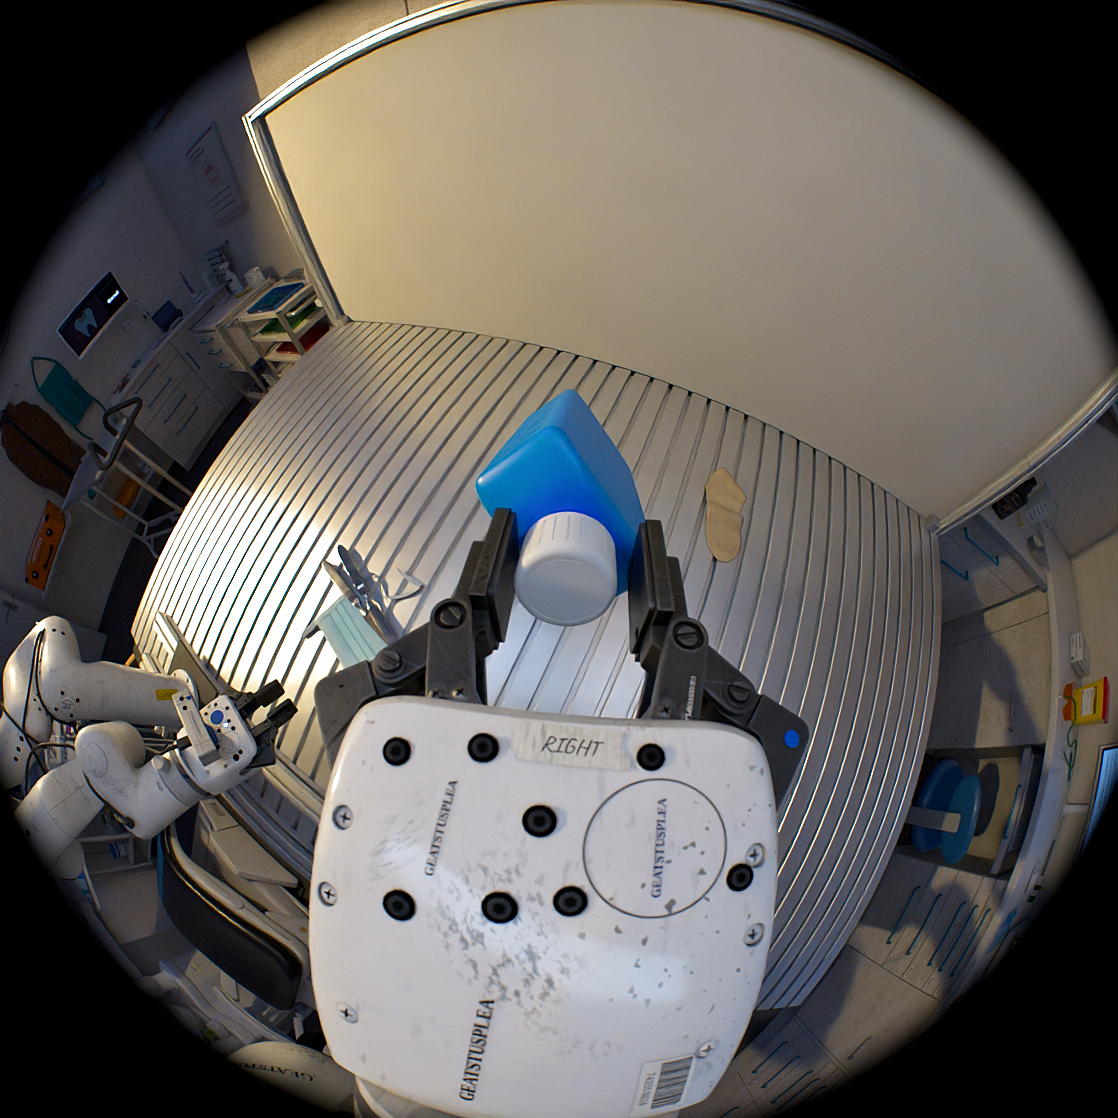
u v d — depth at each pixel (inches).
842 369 16.81
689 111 7.31
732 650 18.33
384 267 23.67
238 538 21.56
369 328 30.69
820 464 23.09
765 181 9.38
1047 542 19.31
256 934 16.97
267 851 35.76
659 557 4.25
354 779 2.23
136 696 10.09
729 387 23.39
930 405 14.07
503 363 26.91
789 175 8.35
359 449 24.15
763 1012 7.62
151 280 32.02
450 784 2.27
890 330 12.39
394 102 8.42
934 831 20.33
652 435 24.36
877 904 23.62
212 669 17.67
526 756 2.48
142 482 33.82
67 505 22.76
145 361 38.90
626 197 13.67
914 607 18.55
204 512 22.78
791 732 3.06
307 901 32.68
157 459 61.16
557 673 18.17
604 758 2.48
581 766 2.43
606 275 19.41
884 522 21.21
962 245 4.86
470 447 23.60
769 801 2.18
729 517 20.76
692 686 3.22
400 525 21.50
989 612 30.82
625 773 2.40
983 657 29.60
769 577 19.84
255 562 21.00
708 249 14.83
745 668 17.91
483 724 2.70
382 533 21.47
